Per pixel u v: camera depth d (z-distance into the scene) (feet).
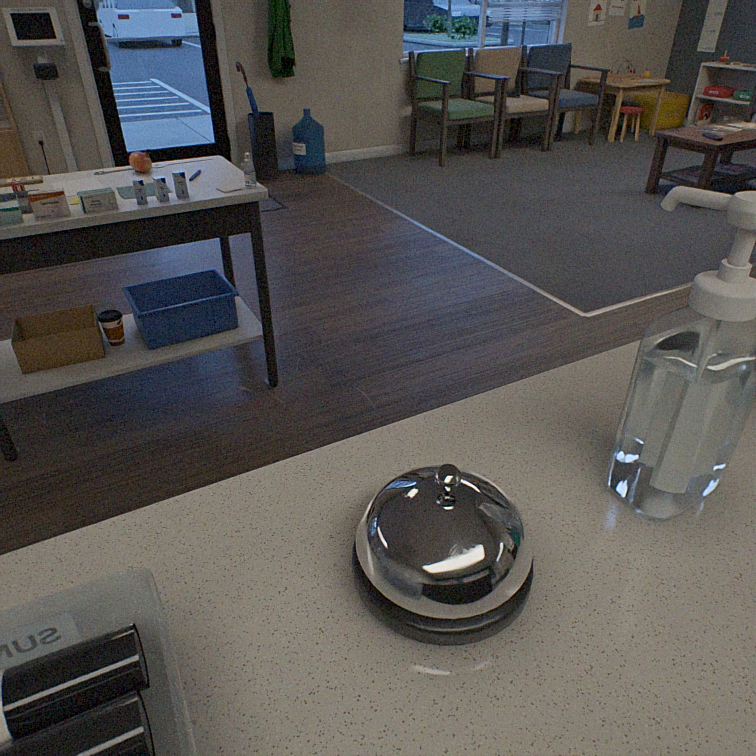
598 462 1.145
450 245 11.832
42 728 0.654
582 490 1.081
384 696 0.768
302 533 0.998
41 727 0.687
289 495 1.072
